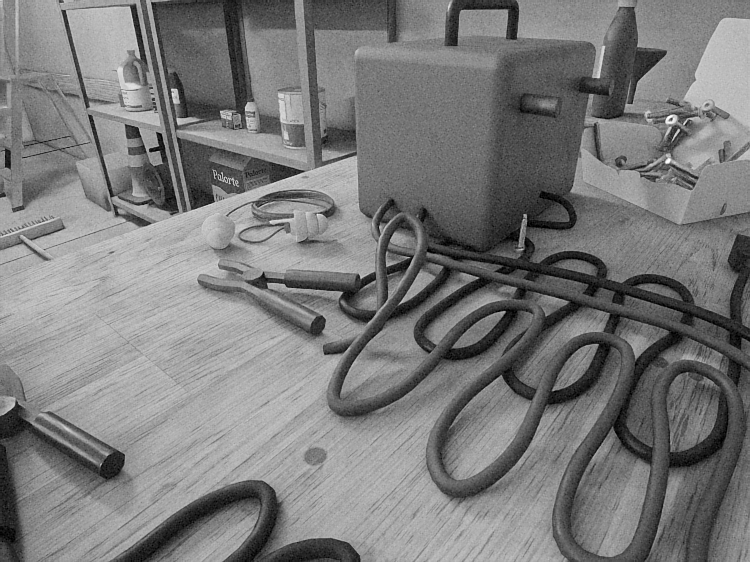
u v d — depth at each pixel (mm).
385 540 209
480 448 253
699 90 608
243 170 2023
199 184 2928
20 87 2862
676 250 449
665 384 272
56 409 278
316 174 656
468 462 245
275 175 2409
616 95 934
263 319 358
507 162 410
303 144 1725
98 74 3258
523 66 380
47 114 4237
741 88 561
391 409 278
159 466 244
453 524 215
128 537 209
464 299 379
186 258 445
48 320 359
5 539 196
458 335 317
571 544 197
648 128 633
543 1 1319
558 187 531
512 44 444
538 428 264
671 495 224
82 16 3095
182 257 447
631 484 231
